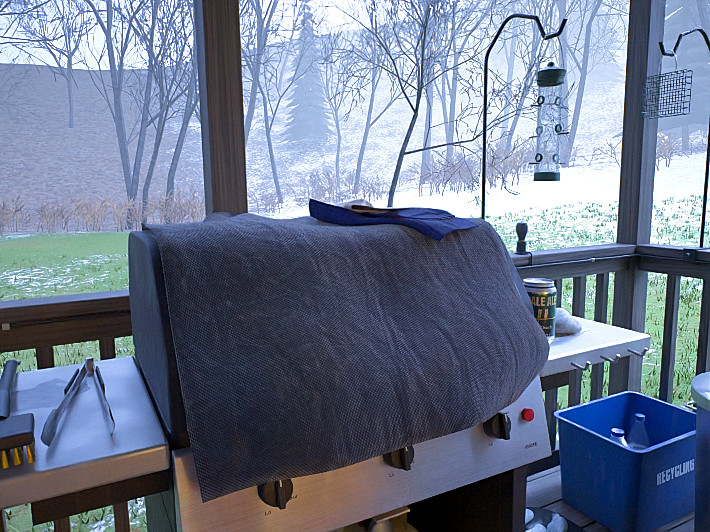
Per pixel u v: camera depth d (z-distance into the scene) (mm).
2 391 702
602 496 1814
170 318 673
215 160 1313
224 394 640
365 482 767
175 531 705
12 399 795
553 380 1063
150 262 716
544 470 2056
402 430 700
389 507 779
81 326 1241
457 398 735
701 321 1941
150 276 720
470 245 928
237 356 674
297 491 721
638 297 2158
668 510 1821
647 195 2107
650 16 1990
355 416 671
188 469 663
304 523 719
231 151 1329
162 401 713
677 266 1999
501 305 869
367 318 765
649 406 2089
